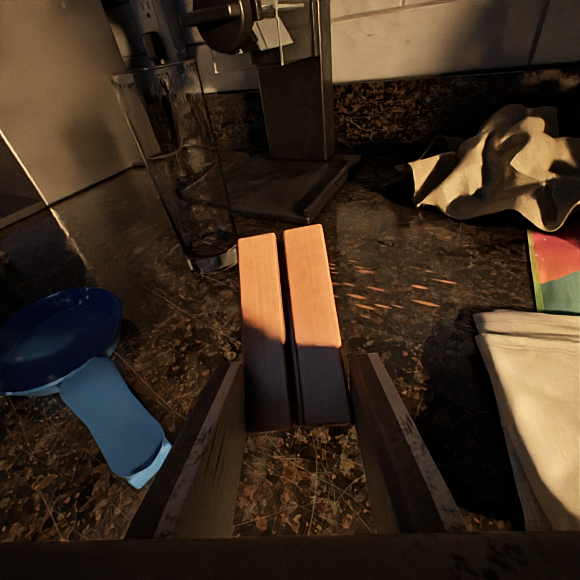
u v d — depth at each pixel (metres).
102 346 0.236
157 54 0.540
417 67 0.423
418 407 0.172
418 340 0.207
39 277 0.337
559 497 0.117
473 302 0.226
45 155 0.491
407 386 0.183
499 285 0.236
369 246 0.299
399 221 0.328
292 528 0.138
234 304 0.260
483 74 0.386
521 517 0.130
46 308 0.272
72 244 0.390
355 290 0.253
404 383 0.184
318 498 0.145
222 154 0.614
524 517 0.123
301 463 0.158
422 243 0.292
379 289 0.250
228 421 0.080
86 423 0.173
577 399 0.151
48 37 0.466
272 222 0.364
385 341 0.210
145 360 0.225
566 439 0.139
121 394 0.186
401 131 0.467
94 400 0.185
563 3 0.332
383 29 0.416
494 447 0.152
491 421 0.161
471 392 0.175
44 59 0.467
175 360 0.221
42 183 0.495
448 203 0.314
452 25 0.382
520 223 0.296
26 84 0.454
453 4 0.371
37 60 0.460
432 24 0.390
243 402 0.098
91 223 0.434
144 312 0.268
